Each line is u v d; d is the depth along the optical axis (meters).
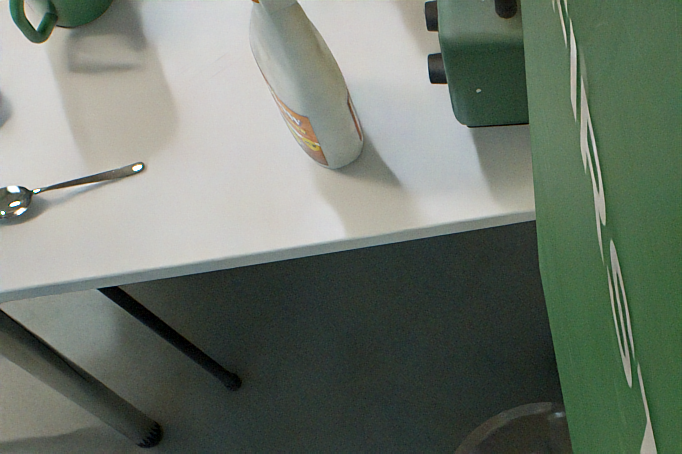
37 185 1.115
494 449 1.417
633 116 0.165
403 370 1.834
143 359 1.835
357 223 1.109
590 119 0.222
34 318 1.849
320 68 0.999
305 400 1.821
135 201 1.112
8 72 1.143
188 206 1.112
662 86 0.137
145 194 1.114
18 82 1.140
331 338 1.846
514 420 1.432
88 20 1.150
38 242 1.101
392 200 1.115
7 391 1.821
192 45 1.152
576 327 0.369
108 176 1.114
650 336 0.188
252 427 1.810
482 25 0.992
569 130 0.272
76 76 1.143
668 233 0.151
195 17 1.160
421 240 1.887
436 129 1.134
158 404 1.818
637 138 0.165
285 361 1.836
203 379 1.828
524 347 1.845
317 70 0.998
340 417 1.815
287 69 0.989
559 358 0.525
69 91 1.139
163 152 1.125
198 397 1.821
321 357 1.838
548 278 0.499
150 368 1.831
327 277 1.871
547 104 0.328
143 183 1.117
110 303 1.857
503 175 1.123
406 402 1.821
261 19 0.958
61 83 1.141
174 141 1.128
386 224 1.109
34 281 1.092
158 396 1.821
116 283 1.111
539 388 1.829
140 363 1.833
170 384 1.825
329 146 1.076
